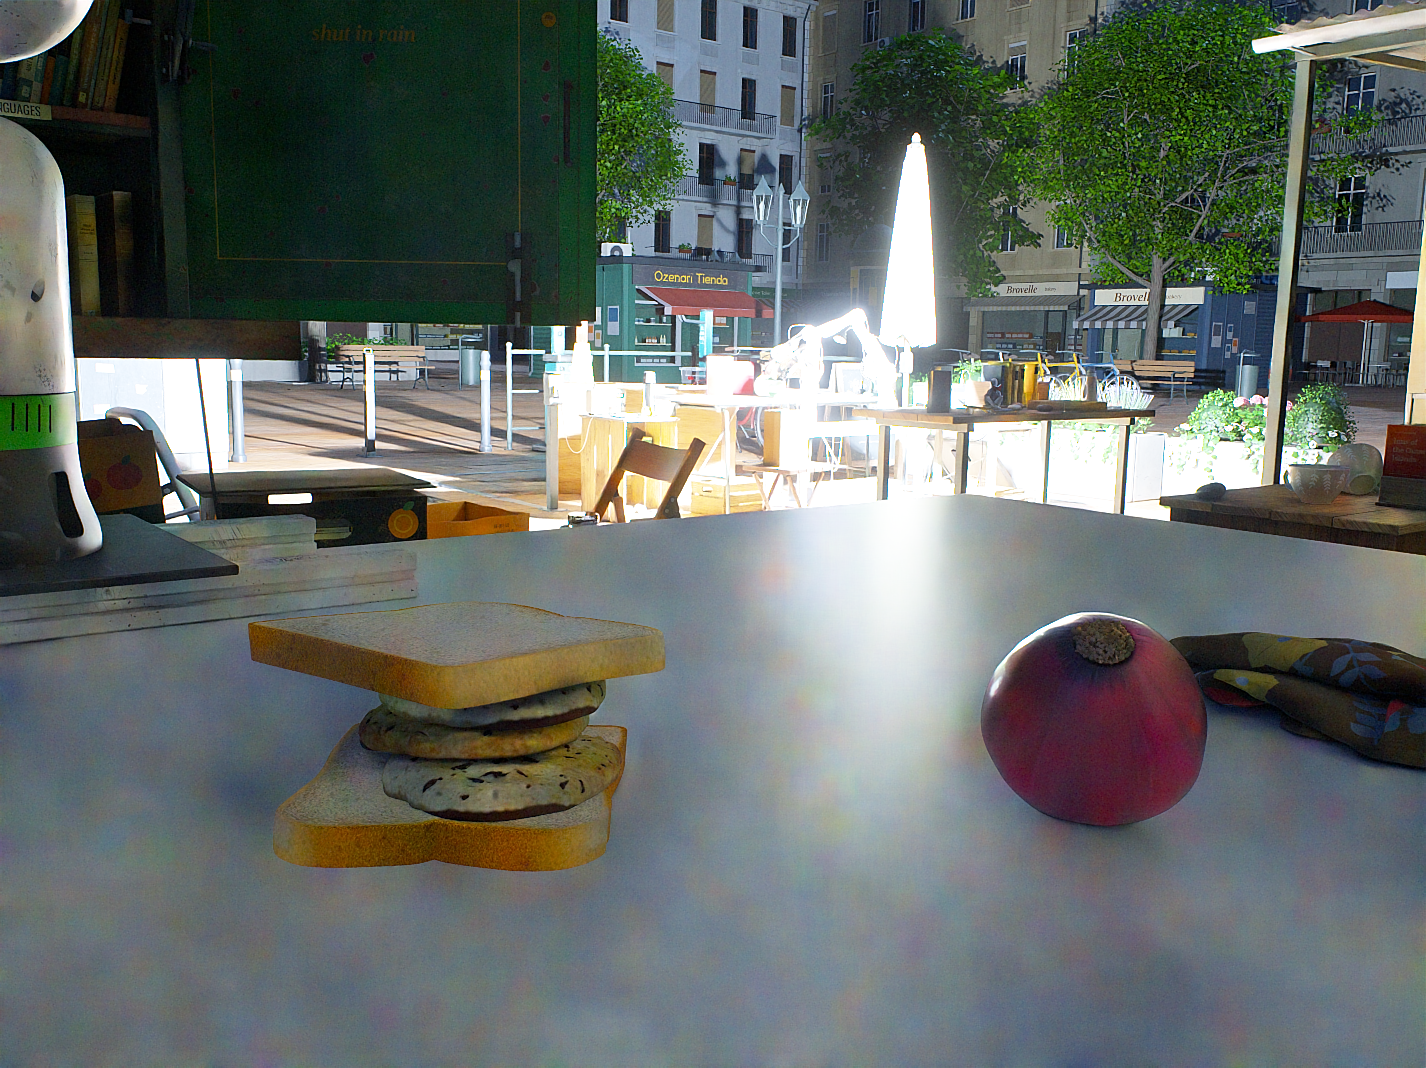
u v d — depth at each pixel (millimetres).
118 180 2334
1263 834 446
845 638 731
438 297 2444
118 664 643
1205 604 850
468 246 2427
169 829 431
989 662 682
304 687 608
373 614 479
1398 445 2600
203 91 2398
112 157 2354
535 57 2371
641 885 394
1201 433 8553
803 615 791
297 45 2380
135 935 355
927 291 8599
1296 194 6395
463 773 421
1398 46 5997
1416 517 2444
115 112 2313
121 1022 311
